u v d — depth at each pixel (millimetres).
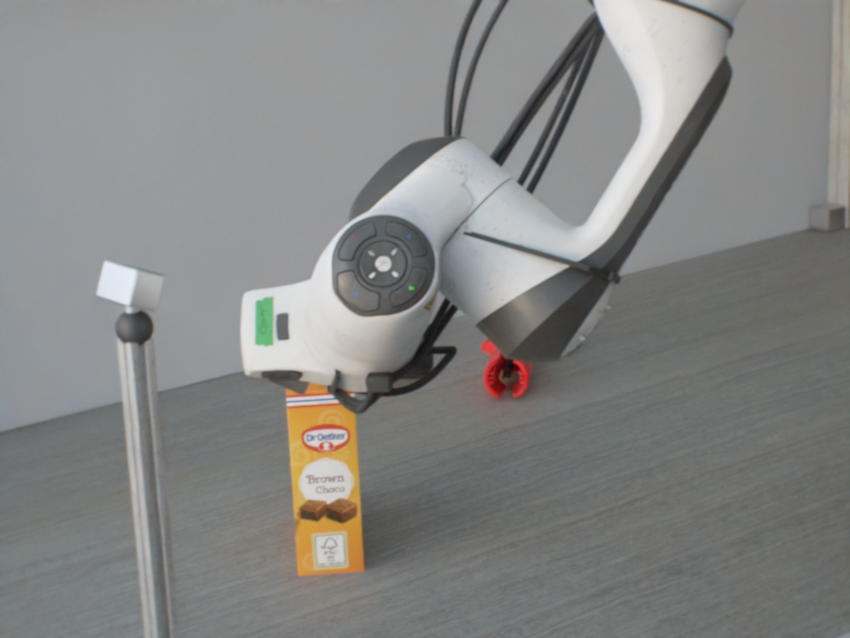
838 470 1877
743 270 2620
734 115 2685
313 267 2295
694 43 1262
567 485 1867
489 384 2121
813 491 1827
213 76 2150
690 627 1552
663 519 1774
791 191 2794
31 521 1830
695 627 1551
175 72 2119
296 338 1344
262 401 2153
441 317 1365
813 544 1704
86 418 2120
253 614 1608
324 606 1618
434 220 1240
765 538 1722
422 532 1766
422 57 2325
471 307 1288
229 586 1666
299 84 2224
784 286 2533
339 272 1217
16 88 2006
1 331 2059
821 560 1670
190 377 2221
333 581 1667
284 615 1604
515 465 1926
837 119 2799
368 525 1788
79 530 1804
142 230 2138
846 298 2466
